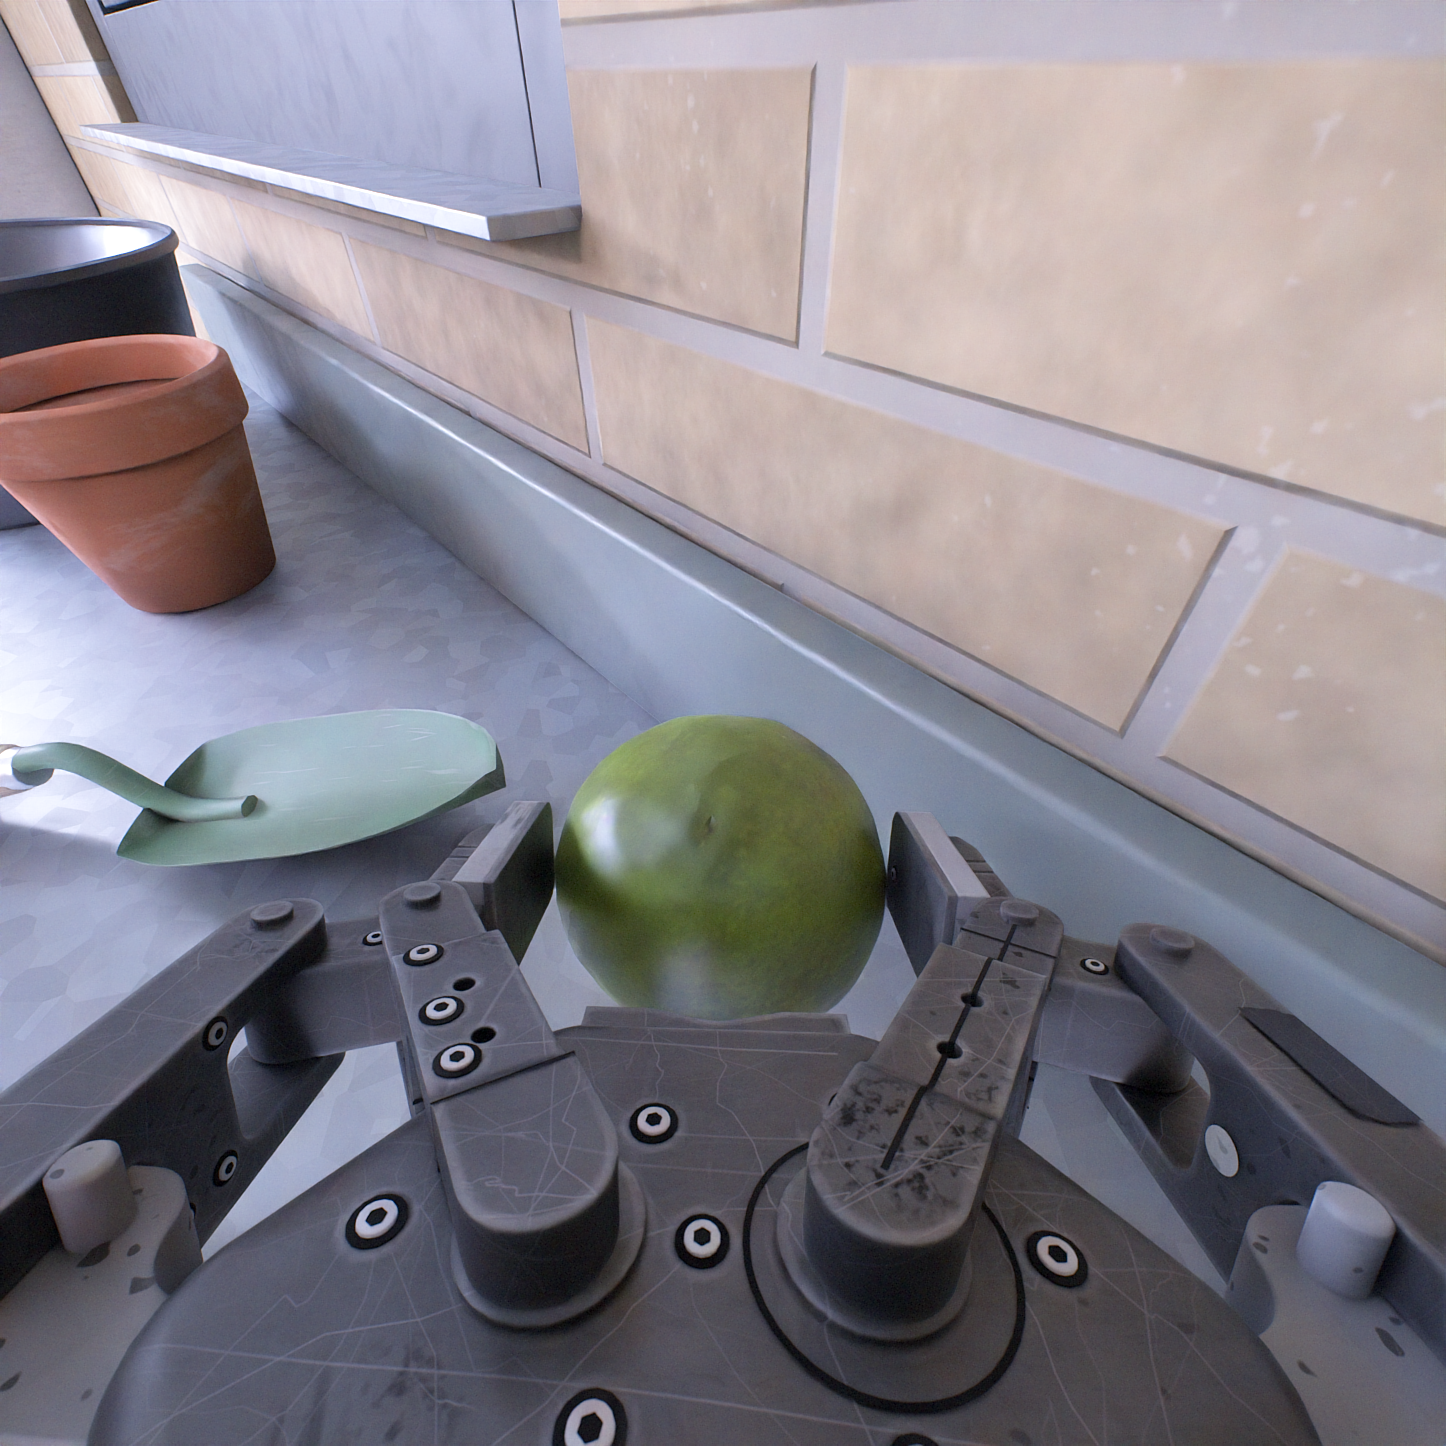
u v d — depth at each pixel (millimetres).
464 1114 56
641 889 122
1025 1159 63
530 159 269
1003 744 188
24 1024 228
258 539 412
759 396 217
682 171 199
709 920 118
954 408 171
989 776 186
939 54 138
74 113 827
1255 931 149
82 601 412
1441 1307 54
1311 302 115
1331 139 105
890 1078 61
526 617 394
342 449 528
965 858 130
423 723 285
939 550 193
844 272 176
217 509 378
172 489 354
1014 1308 51
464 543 417
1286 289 117
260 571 420
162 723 333
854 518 211
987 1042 69
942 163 147
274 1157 200
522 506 330
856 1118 57
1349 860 151
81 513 344
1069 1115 205
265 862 274
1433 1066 134
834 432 201
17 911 259
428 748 281
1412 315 108
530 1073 61
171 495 355
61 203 998
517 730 327
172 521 363
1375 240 107
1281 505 131
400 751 284
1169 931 95
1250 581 140
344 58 338
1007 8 127
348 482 526
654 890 121
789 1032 79
